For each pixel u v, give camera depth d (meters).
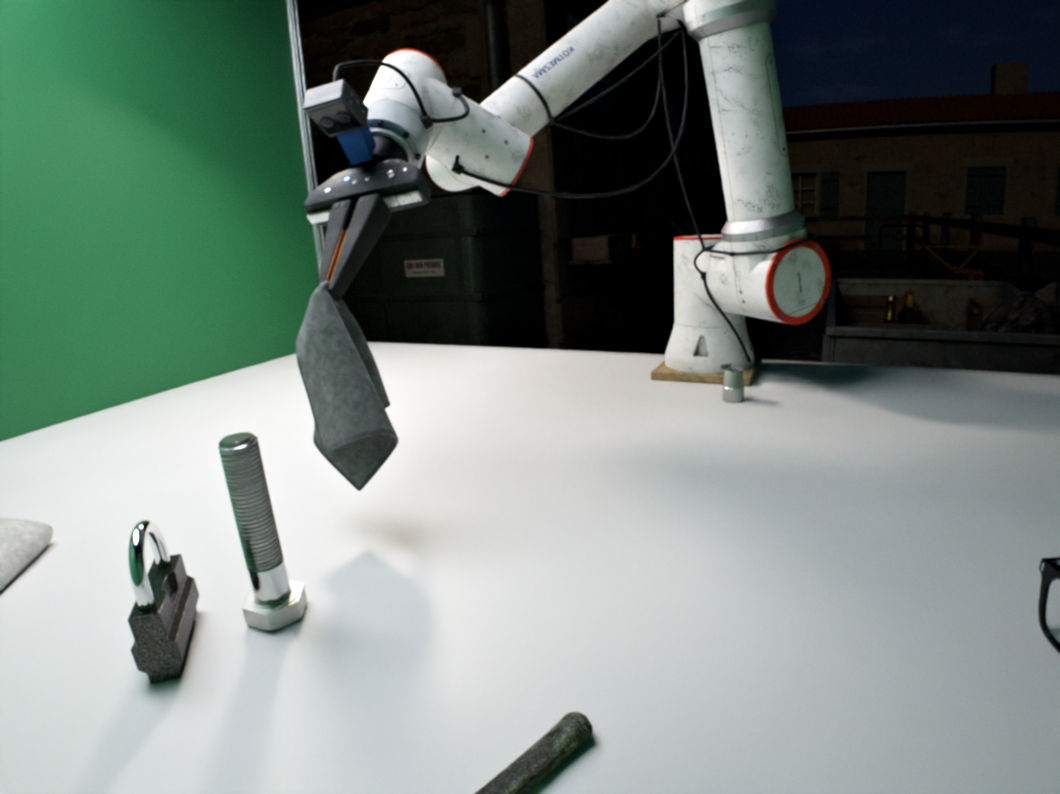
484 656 0.374
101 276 1.003
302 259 1.415
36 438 0.880
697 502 0.560
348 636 0.400
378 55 3.015
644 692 0.335
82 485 0.683
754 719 0.308
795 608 0.397
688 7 0.714
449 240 2.404
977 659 0.329
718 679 0.340
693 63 5.200
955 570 0.417
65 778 0.281
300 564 0.493
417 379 1.090
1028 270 4.055
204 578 0.477
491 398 0.941
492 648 0.381
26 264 0.890
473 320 2.459
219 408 0.984
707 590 0.426
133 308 1.062
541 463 0.676
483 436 0.774
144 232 1.067
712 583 0.434
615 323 3.721
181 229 1.133
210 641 0.397
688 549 0.481
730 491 0.576
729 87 0.726
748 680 0.337
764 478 0.599
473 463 0.688
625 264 3.816
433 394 0.985
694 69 5.230
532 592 0.439
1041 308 1.711
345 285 0.510
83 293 0.978
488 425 0.815
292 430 0.846
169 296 1.124
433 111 0.630
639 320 4.187
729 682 0.337
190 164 1.135
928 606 0.382
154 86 1.048
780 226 0.765
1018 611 0.364
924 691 0.312
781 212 0.771
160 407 1.015
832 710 0.308
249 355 1.303
